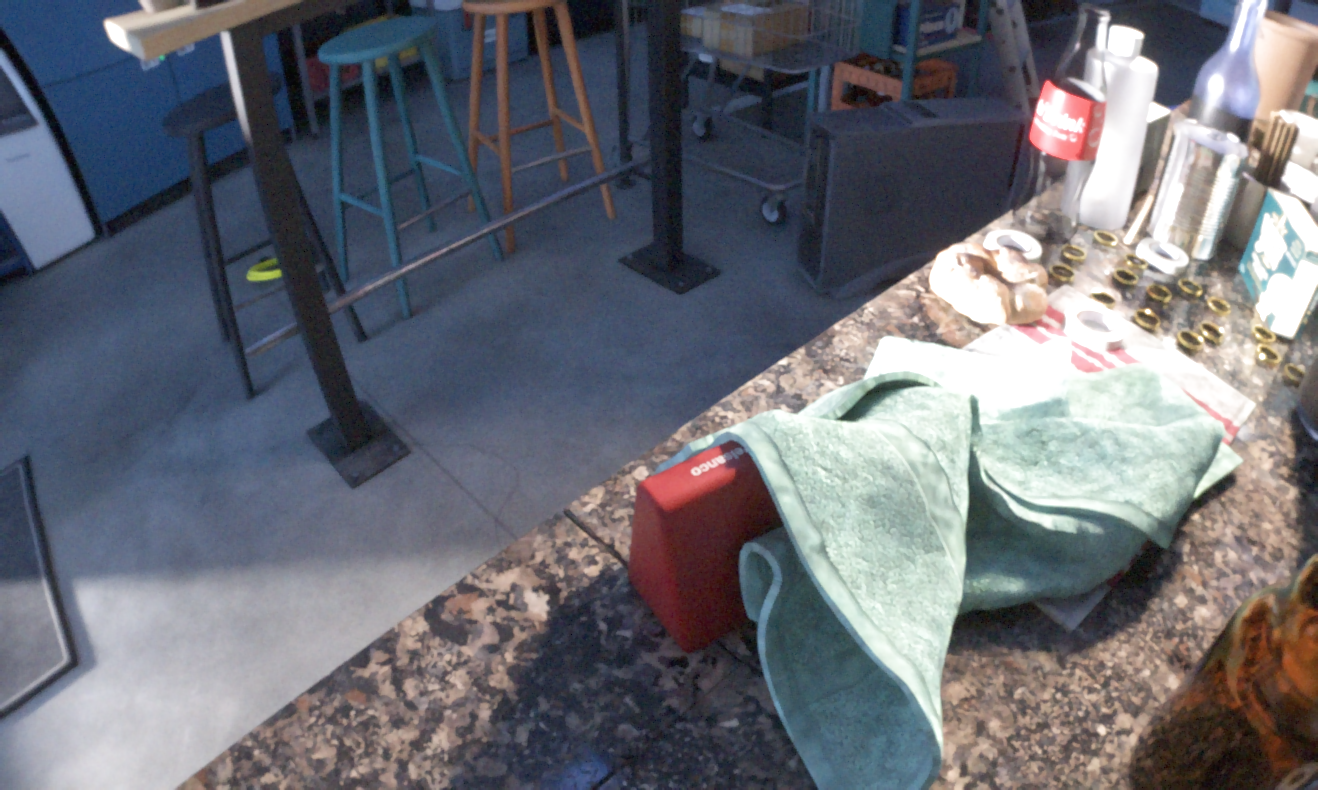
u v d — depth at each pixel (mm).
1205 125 629
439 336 2043
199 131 1424
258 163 1213
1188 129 616
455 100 3317
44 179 2311
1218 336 572
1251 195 641
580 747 339
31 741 1155
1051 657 373
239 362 1802
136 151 2494
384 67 3186
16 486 1620
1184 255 642
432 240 2399
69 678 1264
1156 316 575
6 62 2064
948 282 567
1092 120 561
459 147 2017
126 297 2266
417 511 1624
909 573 354
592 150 2308
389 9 3389
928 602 350
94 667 1291
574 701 355
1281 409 512
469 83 3483
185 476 1676
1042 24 4722
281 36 3076
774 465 339
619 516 432
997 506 393
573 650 374
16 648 1286
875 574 348
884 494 357
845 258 2114
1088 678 365
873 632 331
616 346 2014
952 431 383
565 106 3198
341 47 1692
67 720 1198
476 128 2309
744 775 333
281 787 313
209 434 1778
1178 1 6302
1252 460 473
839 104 2715
